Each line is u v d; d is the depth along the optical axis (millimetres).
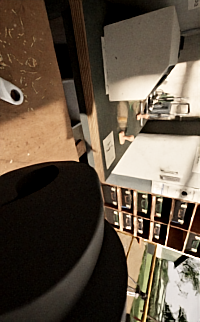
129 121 913
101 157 629
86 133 630
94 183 76
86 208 57
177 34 585
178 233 2593
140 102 1084
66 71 1302
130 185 2100
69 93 1146
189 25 1020
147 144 1664
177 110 1807
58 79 301
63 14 448
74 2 400
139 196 2220
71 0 401
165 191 1866
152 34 451
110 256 52
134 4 572
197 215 2248
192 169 1576
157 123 1849
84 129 624
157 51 466
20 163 250
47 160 302
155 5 609
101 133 594
